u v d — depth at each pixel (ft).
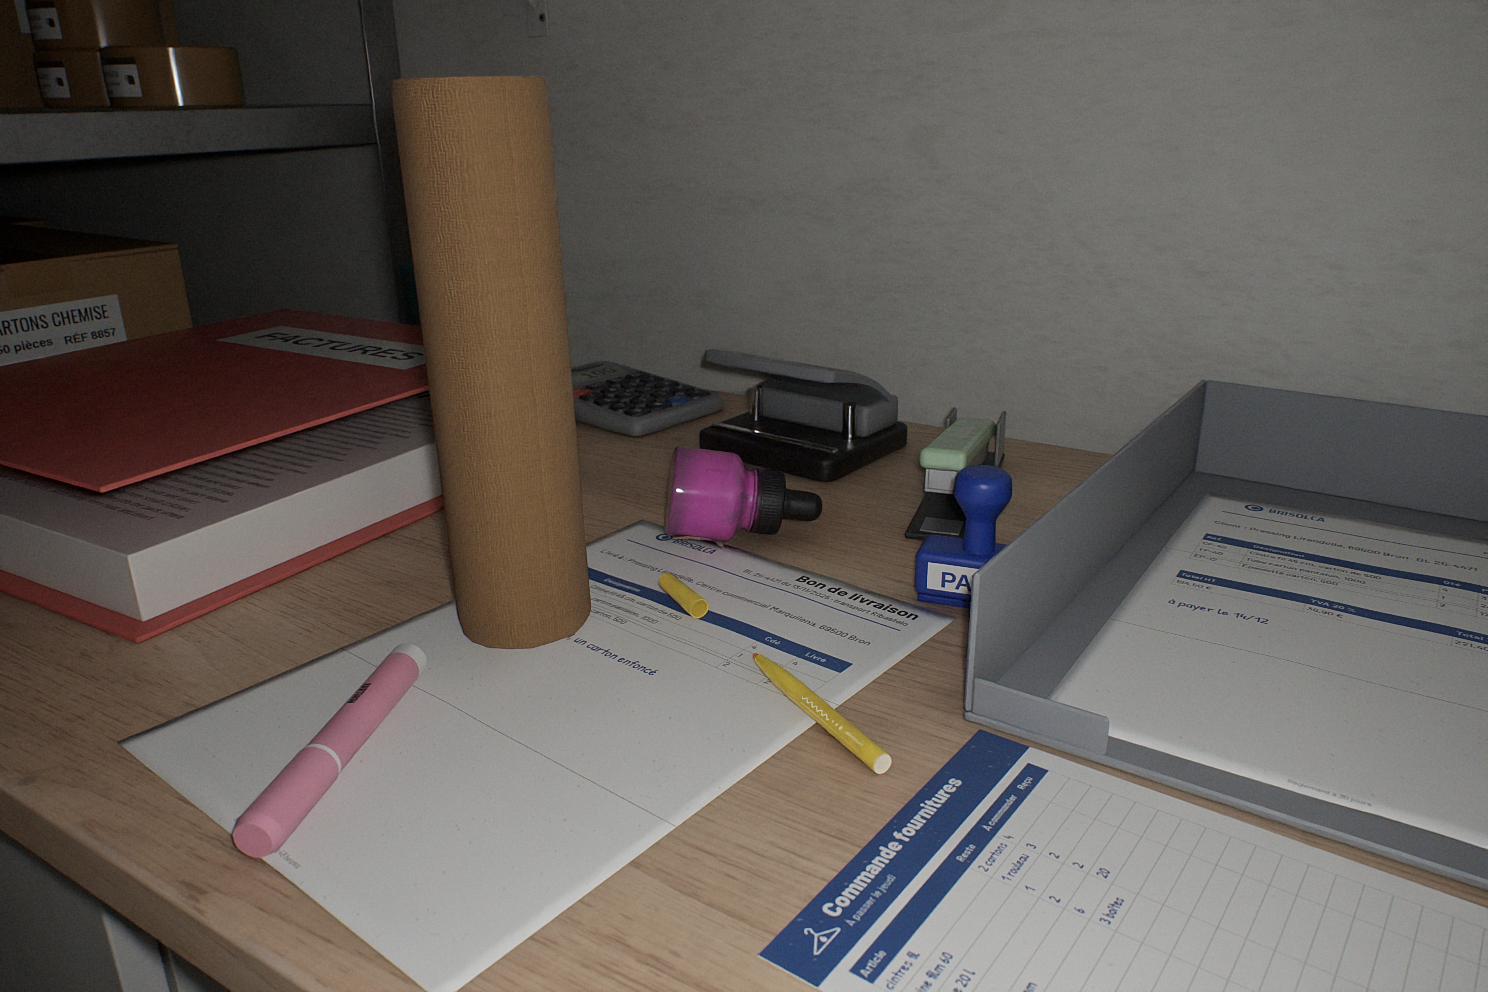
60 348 2.861
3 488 1.959
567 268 3.251
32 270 2.772
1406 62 1.992
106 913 1.462
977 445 2.076
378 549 1.993
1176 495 2.170
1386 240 2.093
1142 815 1.241
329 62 3.544
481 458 1.520
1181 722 1.399
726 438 2.434
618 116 2.984
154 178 4.284
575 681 1.537
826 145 2.672
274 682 1.546
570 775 1.328
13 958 1.745
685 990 1.011
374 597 1.804
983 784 1.300
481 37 3.164
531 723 1.437
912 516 2.116
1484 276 2.025
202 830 1.238
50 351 2.842
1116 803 1.262
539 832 1.227
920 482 2.296
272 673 1.572
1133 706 1.436
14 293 2.748
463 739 1.404
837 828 1.229
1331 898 1.112
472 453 1.521
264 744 1.398
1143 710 1.427
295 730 1.428
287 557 1.923
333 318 2.724
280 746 1.393
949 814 1.247
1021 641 1.552
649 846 1.202
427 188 1.404
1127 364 2.433
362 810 1.267
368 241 3.703
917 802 1.268
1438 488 2.045
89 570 1.741
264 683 1.544
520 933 1.080
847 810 1.259
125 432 1.824
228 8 3.736
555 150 3.141
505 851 1.197
